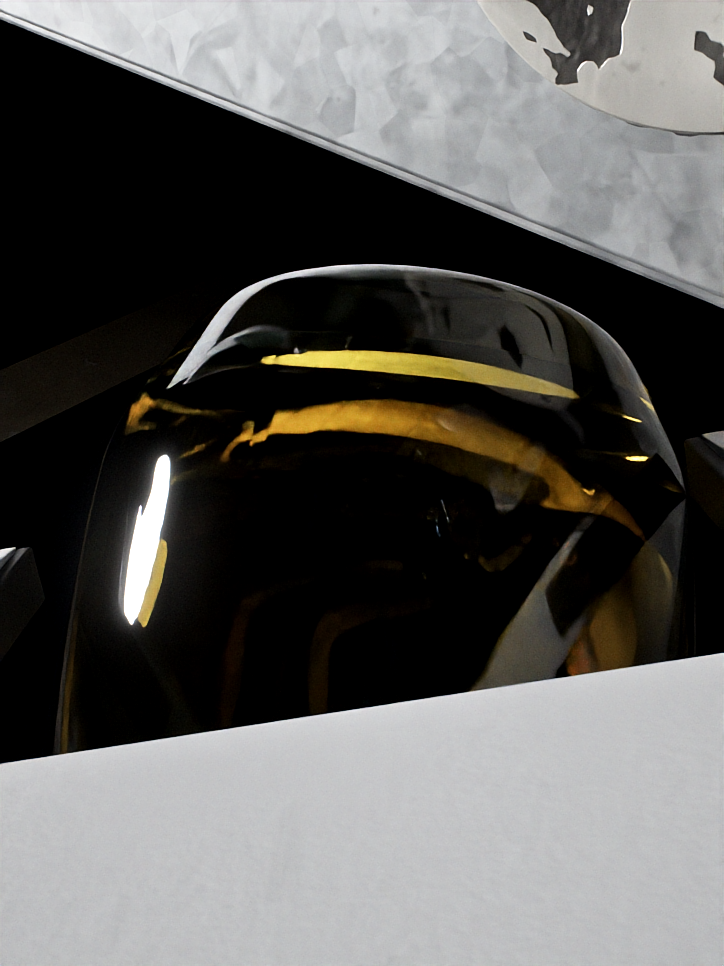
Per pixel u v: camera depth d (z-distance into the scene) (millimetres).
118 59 325
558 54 160
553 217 262
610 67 156
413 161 279
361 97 280
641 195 248
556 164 257
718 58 148
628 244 254
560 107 251
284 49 288
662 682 51
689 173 240
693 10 147
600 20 155
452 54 261
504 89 257
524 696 52
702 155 237
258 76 296
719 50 148
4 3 340
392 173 286
